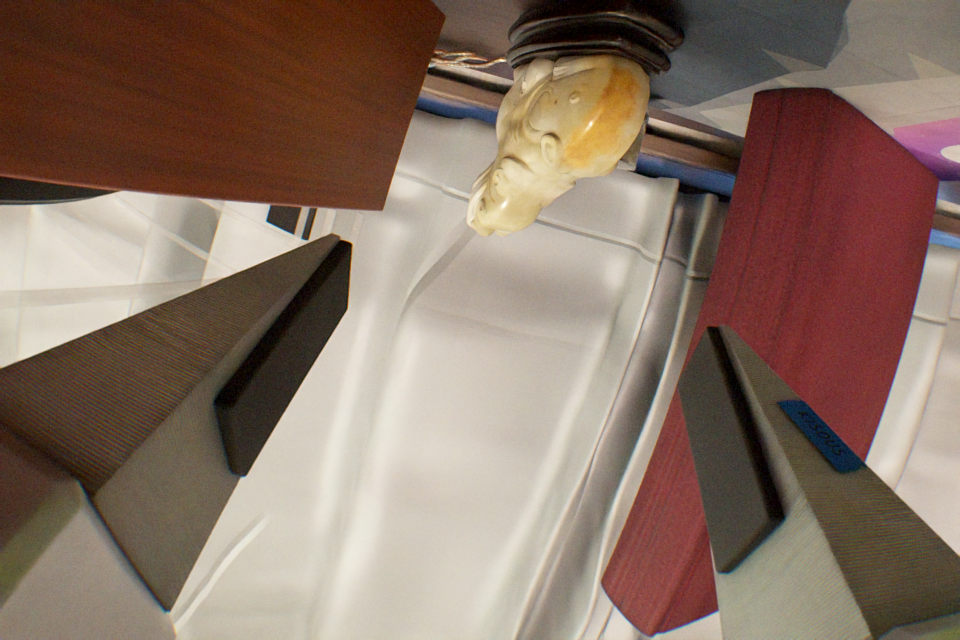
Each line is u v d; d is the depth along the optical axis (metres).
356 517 0.307
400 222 0.402
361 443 0.354
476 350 0.344
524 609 0.268
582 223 0.376
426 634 0.314
